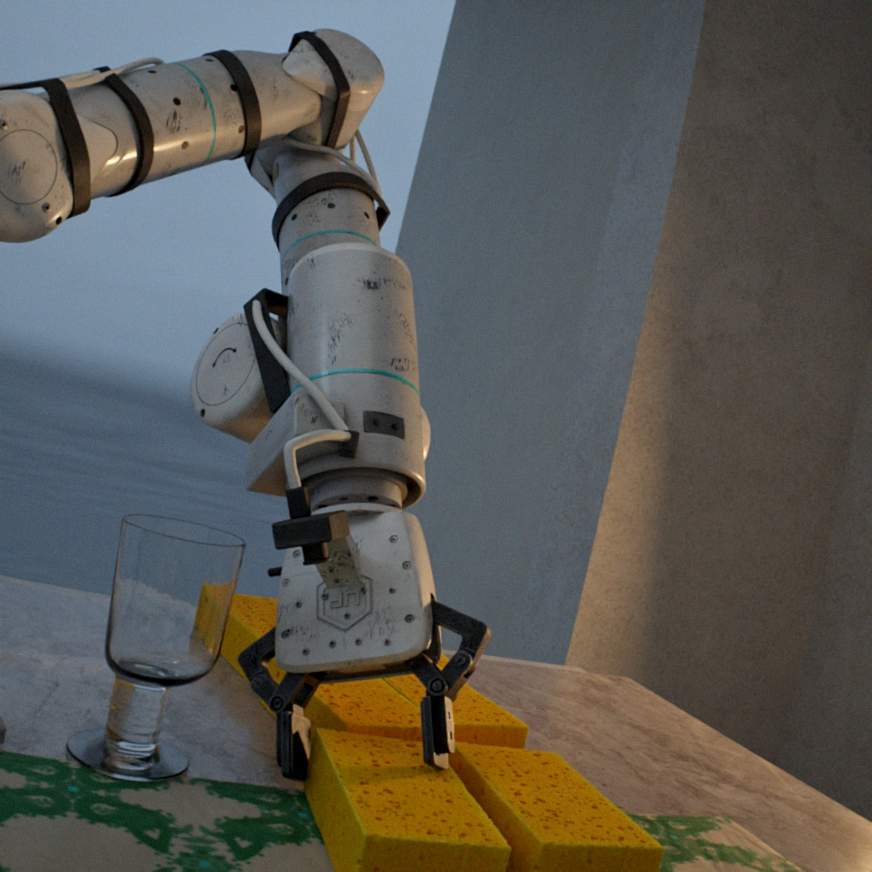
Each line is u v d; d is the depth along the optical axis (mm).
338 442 600
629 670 1525
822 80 1631
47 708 590
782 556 1619
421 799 494
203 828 481
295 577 595
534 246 2008
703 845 605
